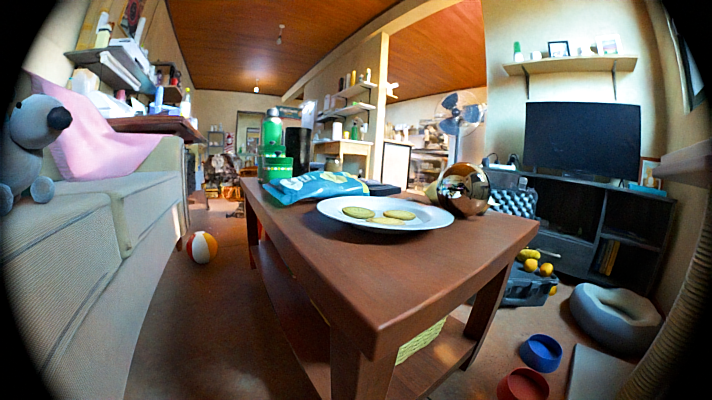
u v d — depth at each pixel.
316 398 0.353
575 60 0.722
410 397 0.276
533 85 1.095
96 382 0.104
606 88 0.686
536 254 0.750
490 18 1.210
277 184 0.393
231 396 0.311
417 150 3.153
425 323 0.125
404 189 3.207
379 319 0.104
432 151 2.930
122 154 0.570
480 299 0.401
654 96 0.433
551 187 1.095
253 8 2.003
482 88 4.152
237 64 3.706
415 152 3.202
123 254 0.276
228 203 2.153
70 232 0.124
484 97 4.156
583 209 0.919
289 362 0.444
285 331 0.421
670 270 0.311
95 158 0.438
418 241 0.228
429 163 5.723
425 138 3.457
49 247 0.084
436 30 2.471
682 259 0.246
